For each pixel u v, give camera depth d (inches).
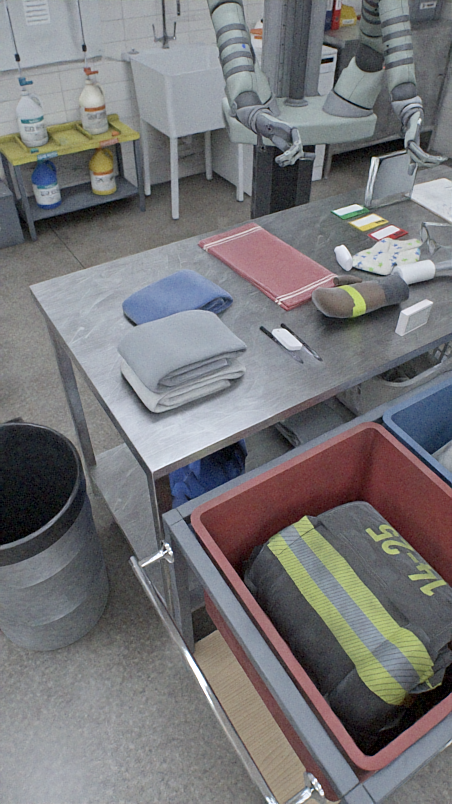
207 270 59.55
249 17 142.61
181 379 43.11
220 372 45.35
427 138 174.66
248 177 148.62
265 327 52.52
